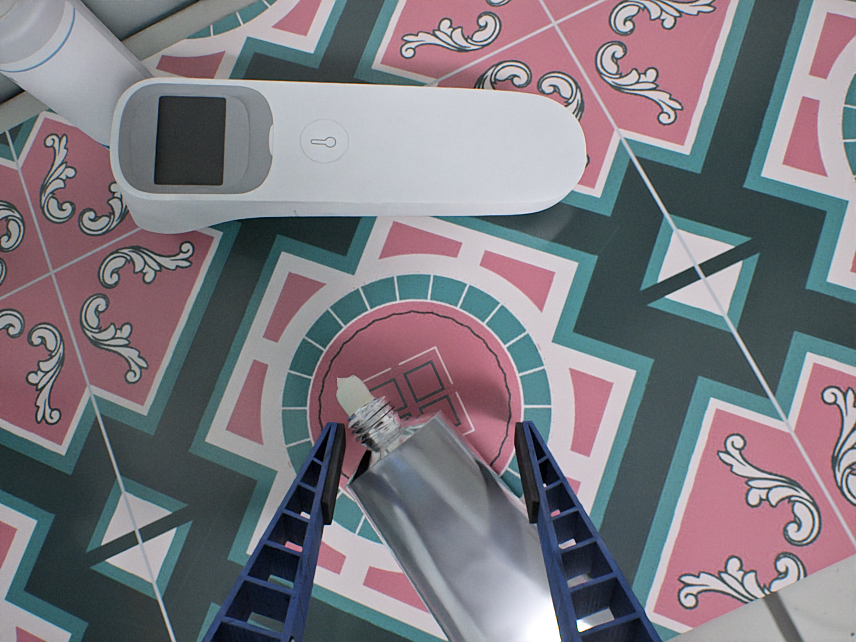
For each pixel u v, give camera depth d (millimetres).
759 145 189
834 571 169
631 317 185
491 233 195
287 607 123
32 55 153
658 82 197
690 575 171
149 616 188
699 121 193
